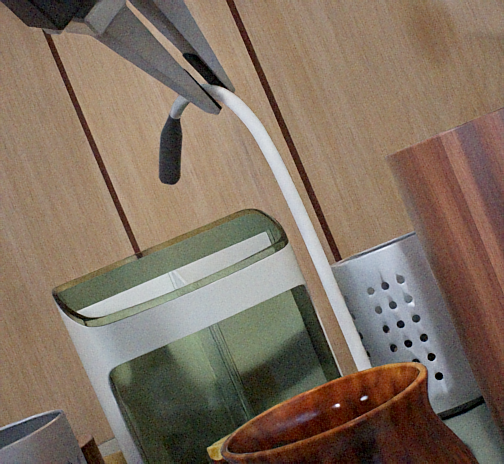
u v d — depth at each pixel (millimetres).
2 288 972
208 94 496
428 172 462
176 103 528
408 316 682
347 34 851
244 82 880
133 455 699
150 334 678
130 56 469
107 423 961
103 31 439
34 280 961
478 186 445
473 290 465
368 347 708
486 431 623
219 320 690
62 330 961
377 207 864
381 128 854
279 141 879
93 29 436
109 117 918
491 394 486
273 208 889
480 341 475
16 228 959
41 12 418
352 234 873
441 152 452
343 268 703
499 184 439
